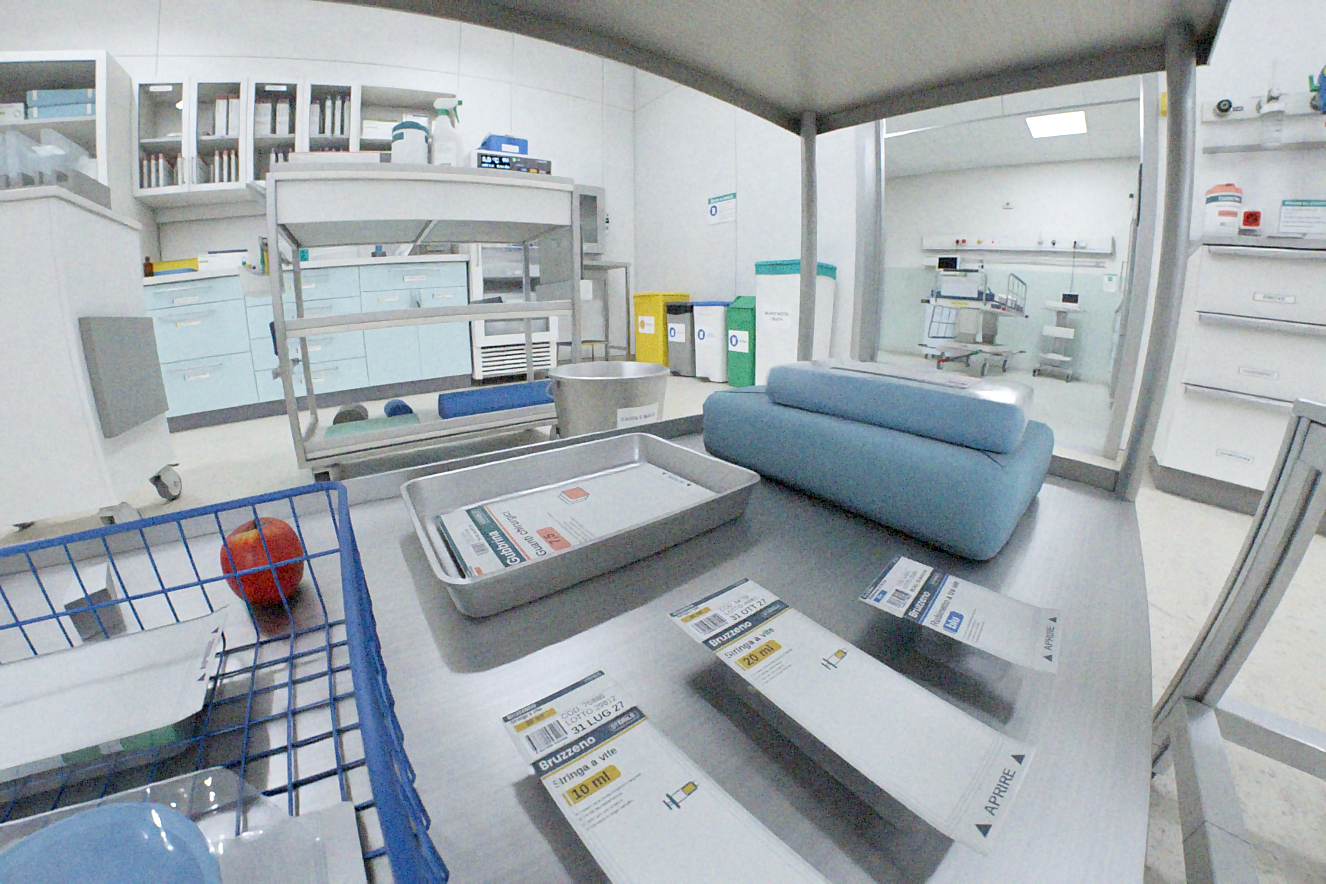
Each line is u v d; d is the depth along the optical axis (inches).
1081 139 116.78
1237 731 8.51
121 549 11.36
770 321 94.92
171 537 12.60
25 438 21.65
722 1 15.75
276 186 32.14
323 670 8.29
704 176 123.16
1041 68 15.34
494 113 117.35
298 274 47.59
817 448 17.28
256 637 8.88
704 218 126.98
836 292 96.08
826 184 91.39
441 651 9.46
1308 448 6.90
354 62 90.12
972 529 11.91
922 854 4.59
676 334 126.44
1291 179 25.68
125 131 54.42
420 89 92.59
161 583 7.25
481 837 5.30
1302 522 7.25
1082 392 121.96
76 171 22.06
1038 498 16.52
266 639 8.78
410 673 8.65
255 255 90.56
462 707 7.90
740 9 16.25
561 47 122.05
